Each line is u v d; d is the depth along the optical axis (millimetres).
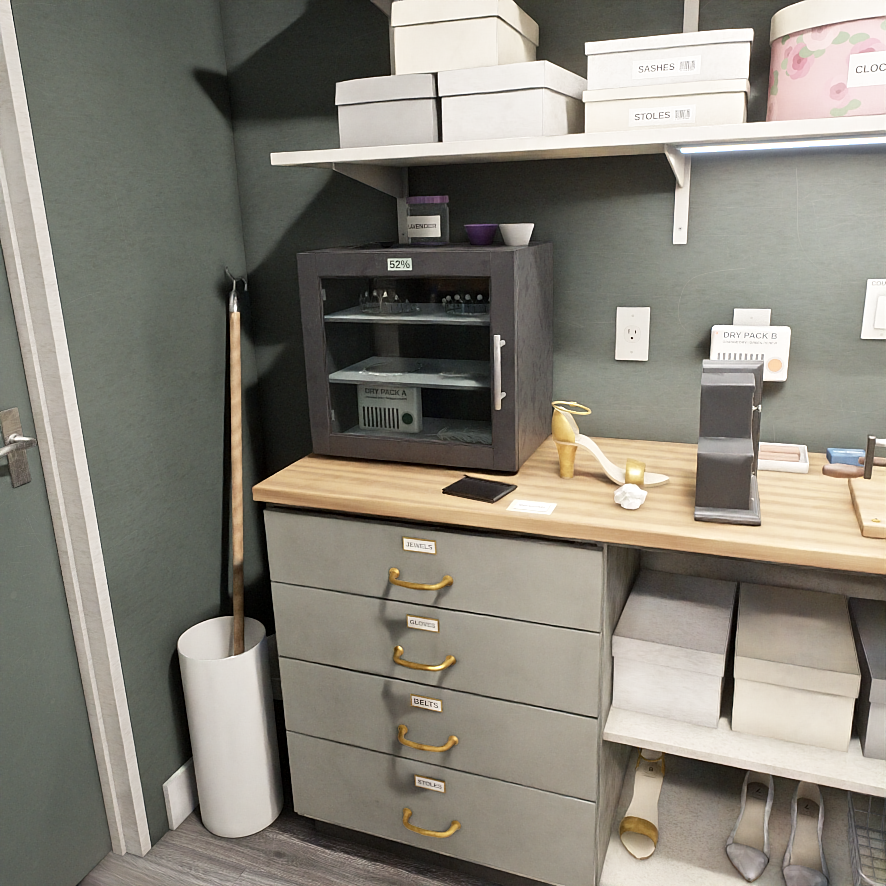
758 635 1509
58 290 1517
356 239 1929
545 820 1575
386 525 1518
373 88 1466
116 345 1663
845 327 1599
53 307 1508
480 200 1794
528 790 1570
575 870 1583
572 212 1728
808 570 1734
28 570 1594
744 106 1377
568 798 1541
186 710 1867
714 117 1331
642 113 1370
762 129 1240
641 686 1537
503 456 1586
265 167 1963
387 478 1616
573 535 1371
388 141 1488
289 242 1997
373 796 1723
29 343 1524
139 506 1762
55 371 1536
